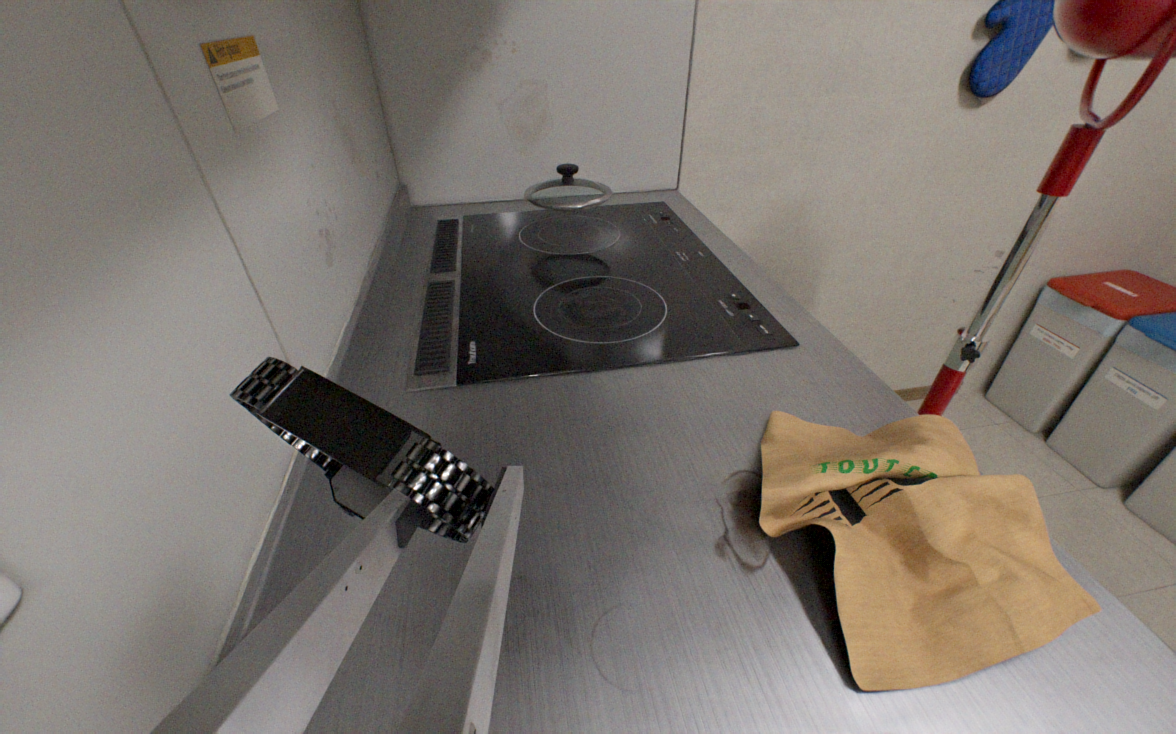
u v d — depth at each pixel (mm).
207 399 330
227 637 316
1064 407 1650
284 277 466
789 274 1428
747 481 477
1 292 204
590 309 733
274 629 84
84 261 246
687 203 1126
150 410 278
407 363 639
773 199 1279
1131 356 1401
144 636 255
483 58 980
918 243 1445
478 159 1089
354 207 722
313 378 140
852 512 439
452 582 398
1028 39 1116
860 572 366
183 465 299
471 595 93
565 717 322
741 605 380
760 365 628
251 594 339
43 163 230
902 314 1602
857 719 320
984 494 396
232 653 79
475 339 674
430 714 68
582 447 516
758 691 333
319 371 523
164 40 329
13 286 209
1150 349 1354
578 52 1003
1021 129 1288
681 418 550
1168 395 1330
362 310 657
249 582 346
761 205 1283
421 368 615
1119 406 1445
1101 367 1479
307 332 504
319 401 136
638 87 1062
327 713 325
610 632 365
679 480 480
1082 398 1541
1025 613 345
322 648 92
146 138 301
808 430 521
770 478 429
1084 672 341
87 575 227
